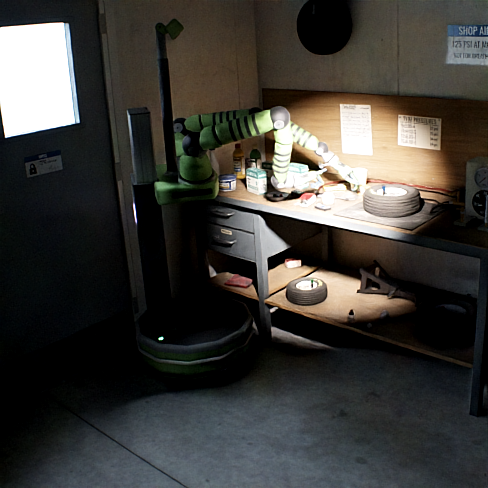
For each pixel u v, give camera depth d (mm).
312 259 4027
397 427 2750
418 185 3423
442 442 2628
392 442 2649
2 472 2488
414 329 3075
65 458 2590
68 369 3218
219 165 3885
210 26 3647
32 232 2950
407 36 3299
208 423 2832
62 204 3061
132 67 3262
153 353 3092
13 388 2969
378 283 3571
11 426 2807
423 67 3287
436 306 3046
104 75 3133
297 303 3379
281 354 3419
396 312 3262
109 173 3257
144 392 3090
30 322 3005
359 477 2445
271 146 4078
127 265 3430
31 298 2993
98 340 3350
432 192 3314
